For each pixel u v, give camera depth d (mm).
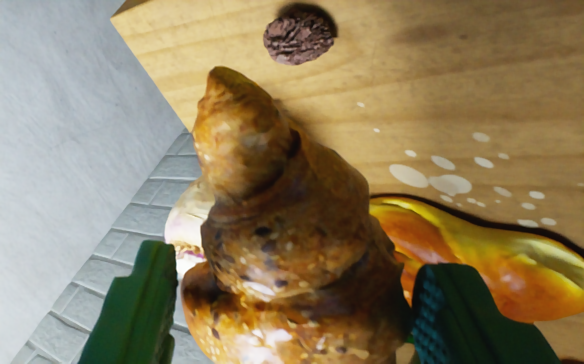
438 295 121
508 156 297
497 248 325
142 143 1445
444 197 350
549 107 262
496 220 337
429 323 127
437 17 263
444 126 308
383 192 384
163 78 450
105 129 1378
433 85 293
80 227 1347
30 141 1264
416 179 354
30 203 1269
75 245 1341
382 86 315
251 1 329
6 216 1237
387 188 378
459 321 110
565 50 238
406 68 296
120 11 427
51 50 1286
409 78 299
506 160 299
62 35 1301
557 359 97
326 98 350
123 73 1403
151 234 1249
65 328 1204
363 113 340
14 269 1253
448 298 116
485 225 346
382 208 373
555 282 309
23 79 1249
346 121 354
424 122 315
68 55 1312
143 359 116
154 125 1466
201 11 363
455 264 126
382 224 367
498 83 269
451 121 303
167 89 459
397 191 374
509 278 319
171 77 442
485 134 295
